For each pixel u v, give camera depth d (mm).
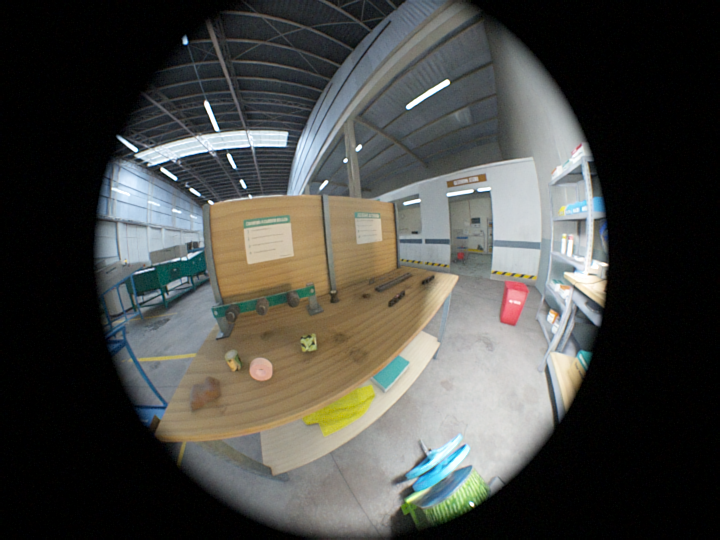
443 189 2958
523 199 1143
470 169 2127
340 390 241
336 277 931
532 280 1101
